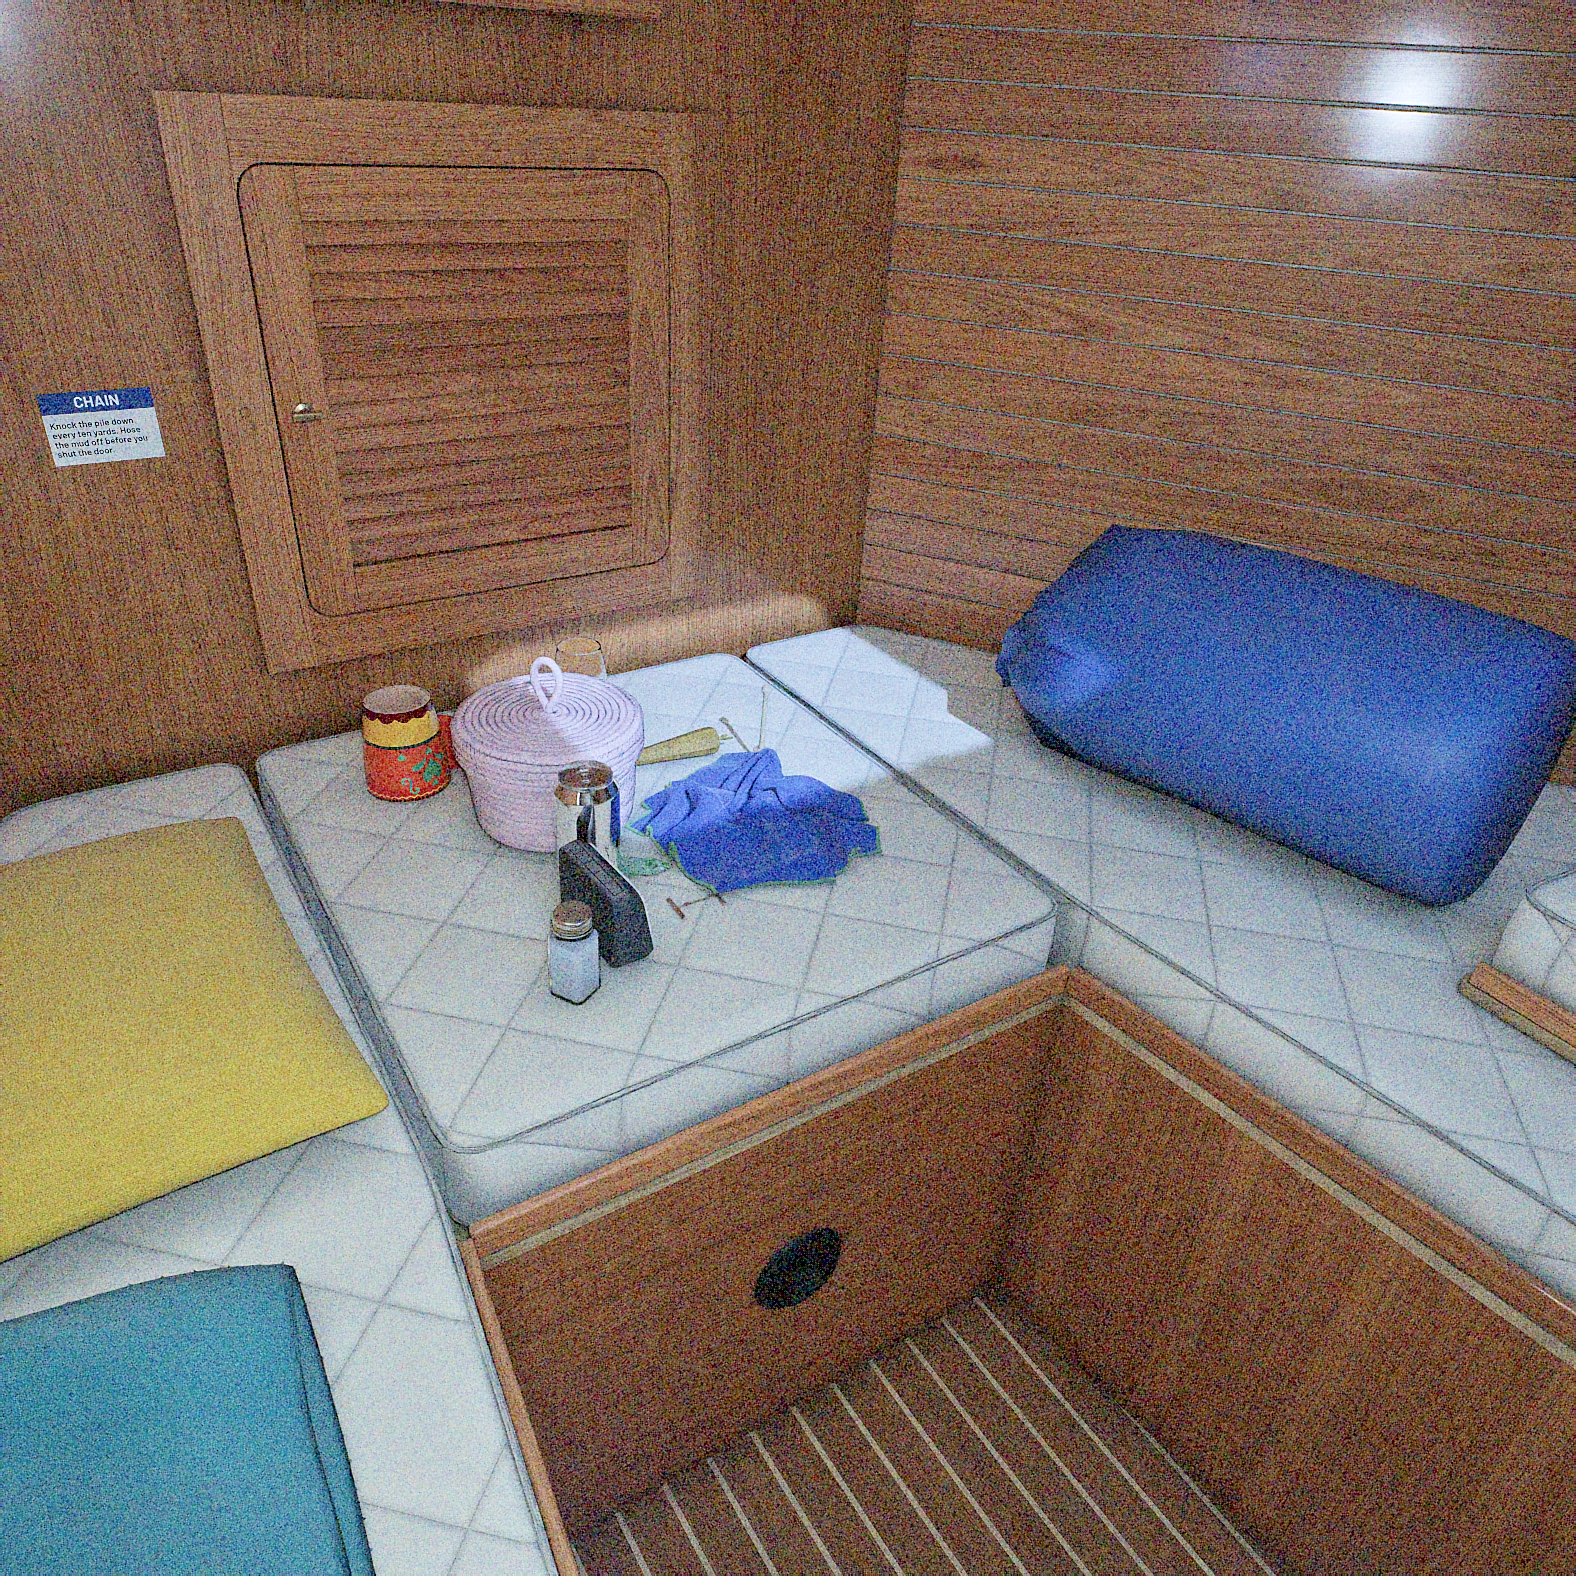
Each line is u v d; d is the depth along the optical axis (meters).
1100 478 1.587
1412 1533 1.101
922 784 1.415
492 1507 0.680
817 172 1.453
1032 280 1.507
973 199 1.491
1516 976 1.082
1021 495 1.644
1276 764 1.175
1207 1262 1.207
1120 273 1.460
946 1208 1.342
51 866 1.005
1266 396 1.456
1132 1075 1.211
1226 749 1.213
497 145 1.227
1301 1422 1.170
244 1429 0.668
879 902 1.199
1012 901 1.216
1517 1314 0.948
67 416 1.144
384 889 1.174
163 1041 0.832
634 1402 1.168
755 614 1.732
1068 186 1.439
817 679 1.638
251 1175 0.866
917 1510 1.277
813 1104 1.091
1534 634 1.144
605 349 1.404
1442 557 1.457
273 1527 0.643
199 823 1.113
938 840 1.306
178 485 1.227
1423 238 1.315
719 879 1.194
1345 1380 1.110
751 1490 1.285
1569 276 1.276
